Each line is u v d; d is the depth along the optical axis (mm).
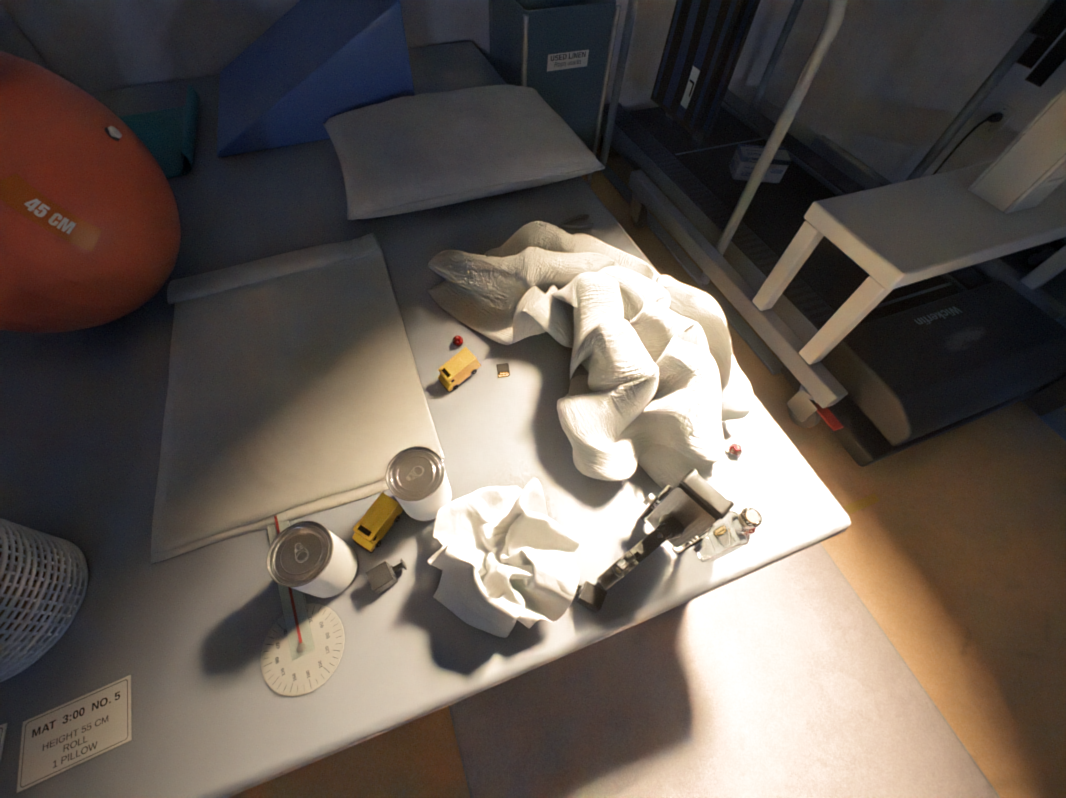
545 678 985
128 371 799
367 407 759
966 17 1535
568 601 545
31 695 527
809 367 1233
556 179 1085
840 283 1446
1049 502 1228
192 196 1101
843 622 1054
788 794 877
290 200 1095
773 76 2308
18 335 843
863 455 1226
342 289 916
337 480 684
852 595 1088
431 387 789
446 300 906
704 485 511
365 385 784
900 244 990
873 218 1042
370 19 1088
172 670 546
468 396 780
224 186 1126
